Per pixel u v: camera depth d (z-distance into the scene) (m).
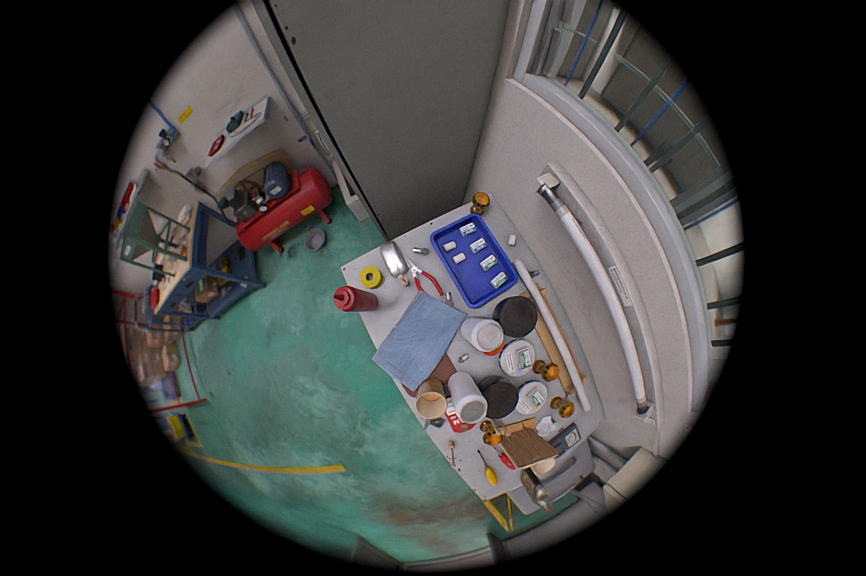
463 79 0.287
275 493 0.645
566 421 0.377
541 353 0.457
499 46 0.223
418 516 0.709
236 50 0.286
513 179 0.469
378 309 0.511
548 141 0.298
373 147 0.366
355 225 1.514
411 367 0.456
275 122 0.817
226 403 0.998
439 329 0.485
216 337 1.221
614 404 0.316
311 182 1.129
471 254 0.544
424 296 0.499
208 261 1.265
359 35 0.146
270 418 1.017
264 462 0.812
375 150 0.377
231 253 1.320
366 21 0.129
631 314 0.224
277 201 1.053
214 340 1.209
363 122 0.298
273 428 0.984
